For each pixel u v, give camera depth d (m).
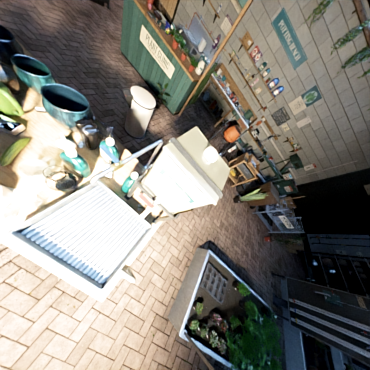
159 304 1.403
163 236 1.714
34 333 0.876
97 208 0.690
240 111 3.634
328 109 3.101
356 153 3.362
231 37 3.127
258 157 4.393
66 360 0.916
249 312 1.657
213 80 3.374
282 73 3.093
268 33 2.811
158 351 1.255
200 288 1.551
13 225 0.503
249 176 2.959
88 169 0.659
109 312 1.139
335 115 3.108
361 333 1.821
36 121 0.665
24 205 0.539
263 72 3.162
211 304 1.567
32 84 0.650
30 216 0.538
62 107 0.733
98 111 1.769
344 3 2.205
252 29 2.886
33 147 0.622
